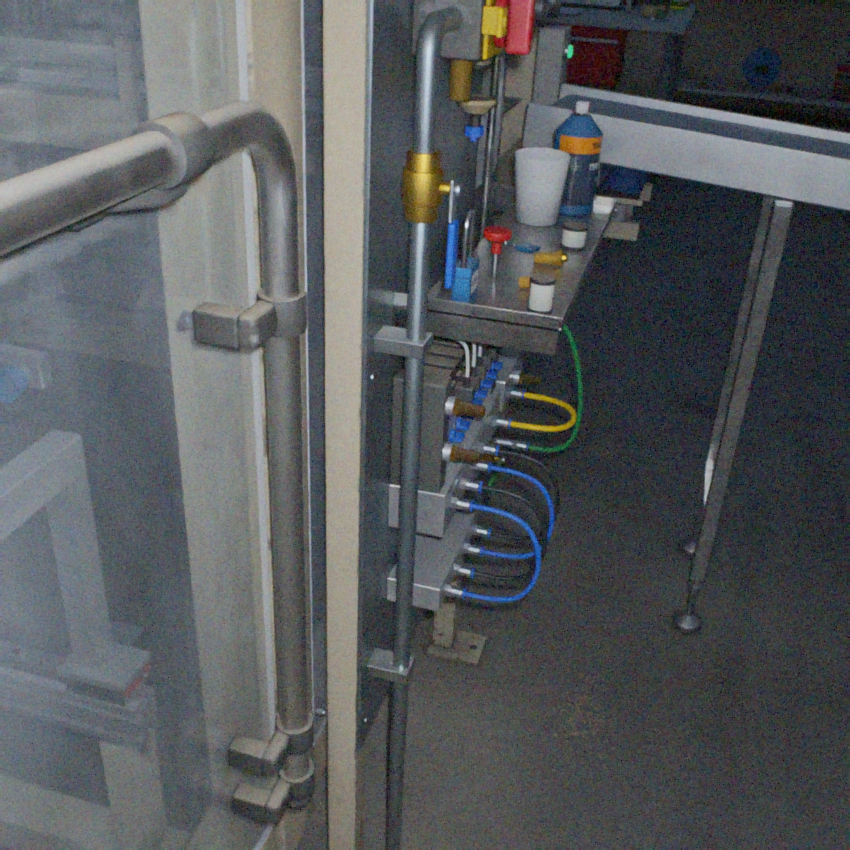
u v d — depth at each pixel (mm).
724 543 2174
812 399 2863
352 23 792
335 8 790
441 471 1082
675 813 1507
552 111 1579
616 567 2074
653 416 2714
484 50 886
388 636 1245
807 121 7055
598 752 1611
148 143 523
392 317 999
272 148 673
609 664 1803
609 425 2652
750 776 1579
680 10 5055
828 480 2446
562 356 3051
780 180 1498
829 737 1664
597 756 1603
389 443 1078
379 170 872
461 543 1252
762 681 1781
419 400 976
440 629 1791
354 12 787
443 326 986
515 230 1238
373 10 784
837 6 6920
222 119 595
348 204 868
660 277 3774
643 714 1693
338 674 1152
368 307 914
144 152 516
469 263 977
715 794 1543
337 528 1047
